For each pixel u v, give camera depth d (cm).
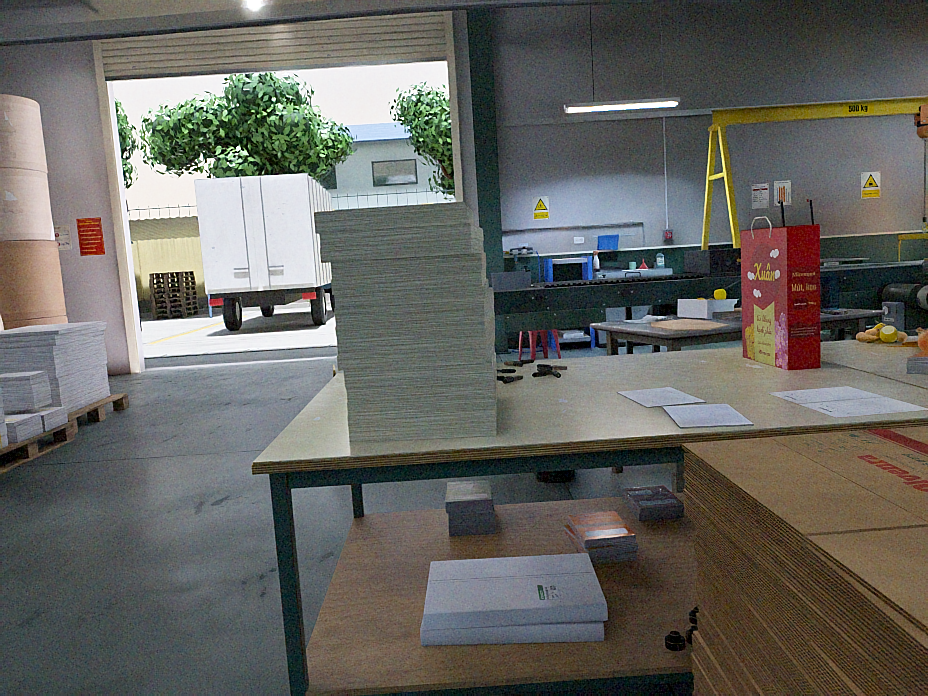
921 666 79.0
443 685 183.2
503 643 199.3
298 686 182.4
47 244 812.2
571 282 615.0
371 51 900.3
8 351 593.4
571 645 196.6
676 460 178.5
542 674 184.0
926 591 84.3
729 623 136.3
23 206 787.9
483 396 182.4
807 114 828.3
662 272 893.1
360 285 181.0
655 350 562.5
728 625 136.5
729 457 141.0
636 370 266.0
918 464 129.6
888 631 84.9
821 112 828.4
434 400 183.1
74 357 626.3
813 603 101.8
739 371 250.9
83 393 637.6
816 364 247.3
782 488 121.8
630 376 254.6
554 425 190.4
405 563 256.5
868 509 110.3
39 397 549.7
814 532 103.0
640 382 242.3
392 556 263.2
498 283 585.8
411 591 234.5
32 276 795.1
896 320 510.1
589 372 268.0
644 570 239.1
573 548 260.2
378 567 254.5
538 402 220.6
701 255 586.8
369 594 234.3
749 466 134.7
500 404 221.2
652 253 943.0
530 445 174.2
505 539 272.3
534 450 173.6
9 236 778.9
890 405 188.9
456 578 219.2
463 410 183.5
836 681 95.4
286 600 179.8
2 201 773.4
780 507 113.3
